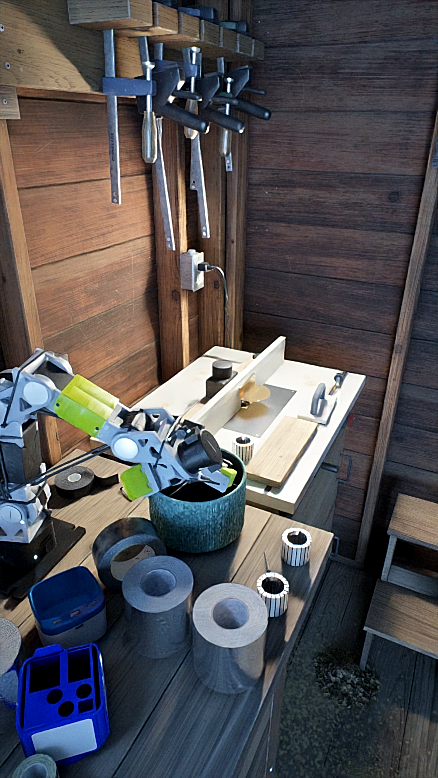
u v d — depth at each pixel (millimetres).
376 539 2078
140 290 1494
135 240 1421
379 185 1525
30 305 1011
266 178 1667
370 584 2001
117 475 1106
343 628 1822
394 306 1655
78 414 730
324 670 1671
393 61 1382
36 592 775
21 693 613
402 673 1673
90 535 970
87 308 1299
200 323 1869
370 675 1661
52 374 742
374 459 1824
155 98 1043
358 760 1440
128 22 876
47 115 1053
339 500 2078
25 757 627
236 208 1666
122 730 657
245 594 730
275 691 1063
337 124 1507
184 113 1031
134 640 746
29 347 1036
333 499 1770
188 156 1567
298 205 1657
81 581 817
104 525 995
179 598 722
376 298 1670
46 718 584
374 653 1736
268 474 1118
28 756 598
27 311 1007
